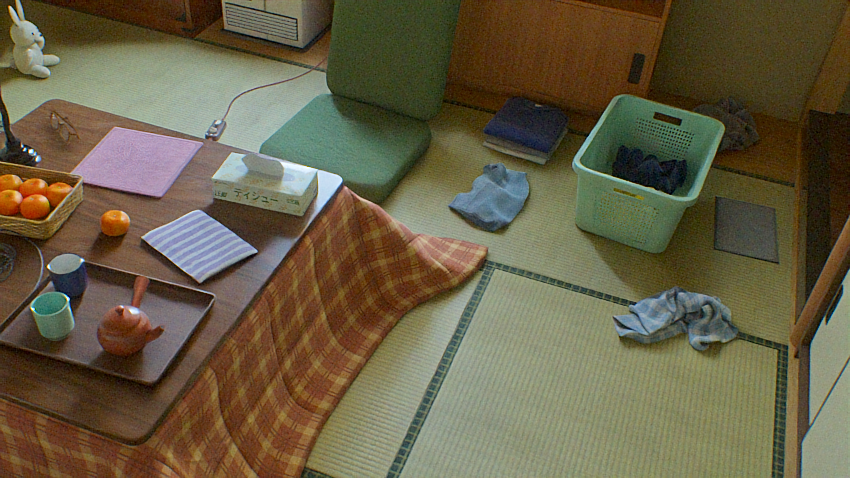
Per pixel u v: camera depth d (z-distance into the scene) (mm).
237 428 1843
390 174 2724
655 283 2533
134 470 1523
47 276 1786
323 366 2149
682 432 2108
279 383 2001
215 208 2030
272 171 2034
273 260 1901
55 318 1625
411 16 2855
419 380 2180
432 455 2005
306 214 2036
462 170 2919
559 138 3037
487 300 2427
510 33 3123
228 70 3340
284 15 3421
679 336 2367
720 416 2156
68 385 1594
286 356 2014
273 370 1964
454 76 3311
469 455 2012
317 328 2137
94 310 1741
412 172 2890
